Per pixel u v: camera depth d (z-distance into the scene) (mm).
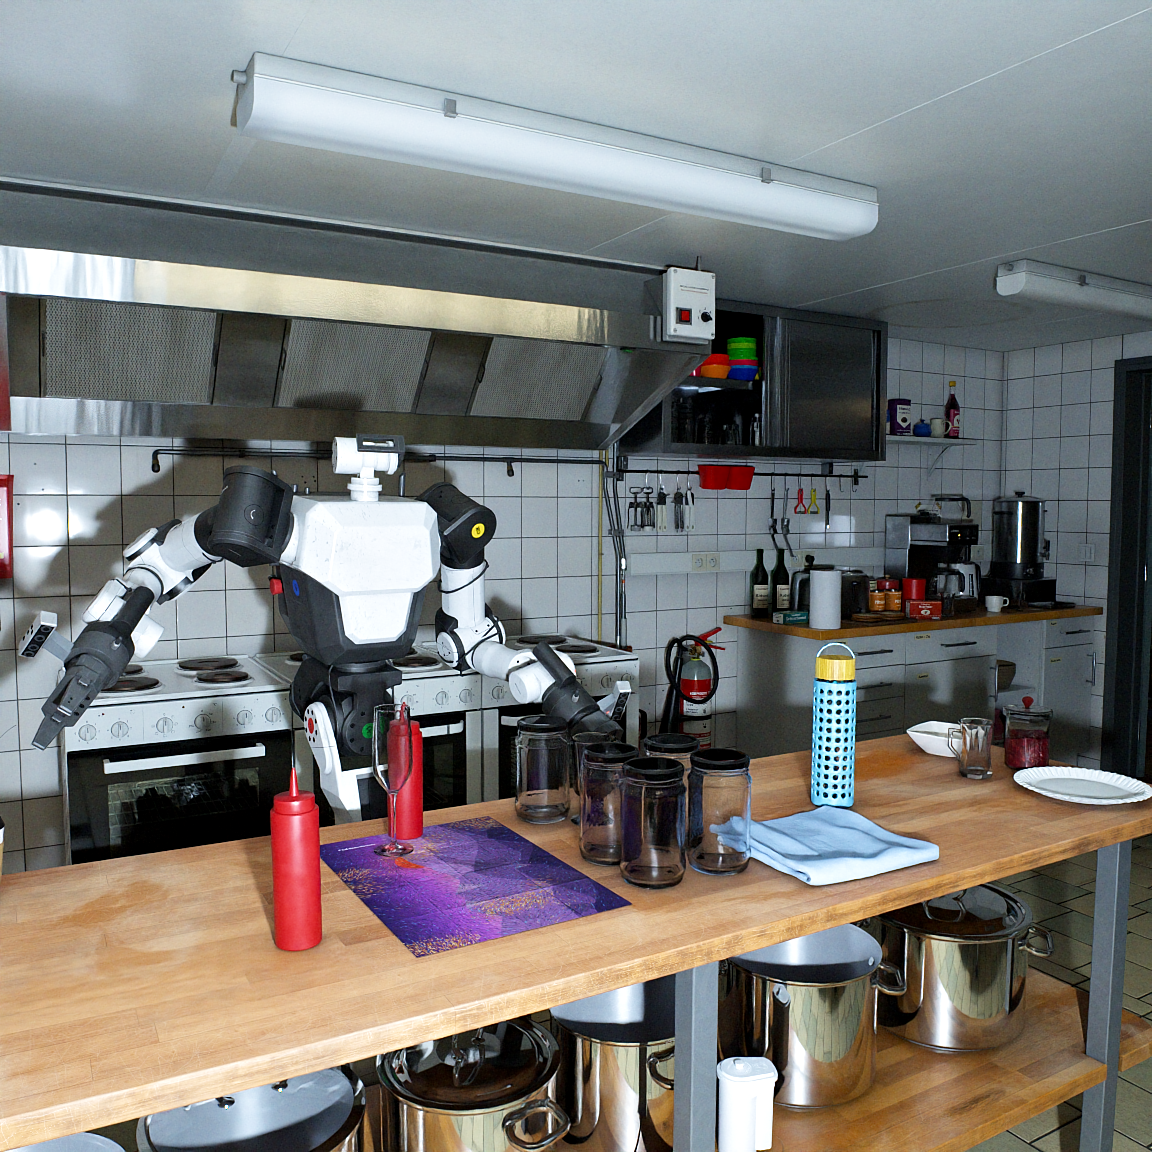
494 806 1676
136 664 3162
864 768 1917
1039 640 4640
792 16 1637
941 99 1967
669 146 2204
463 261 2985
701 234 2997
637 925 1200
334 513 1726
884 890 1306
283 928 1120
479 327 2909
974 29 1670
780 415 4035
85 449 3106
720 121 2101
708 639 4367
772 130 2150
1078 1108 2194
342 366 3255
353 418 3400
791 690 4136
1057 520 4988
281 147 2254
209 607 3321
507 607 3872
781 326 4012
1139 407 4703
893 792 1756
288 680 2915
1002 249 3133
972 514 5182
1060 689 4711
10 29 1660
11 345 2776
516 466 3857
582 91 1950
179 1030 948
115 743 2631
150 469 3205
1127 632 4755
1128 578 4733
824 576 3908
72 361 2884
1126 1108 2188
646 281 3304
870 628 3993
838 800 1658
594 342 3104
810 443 4129
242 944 1140
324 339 3159
